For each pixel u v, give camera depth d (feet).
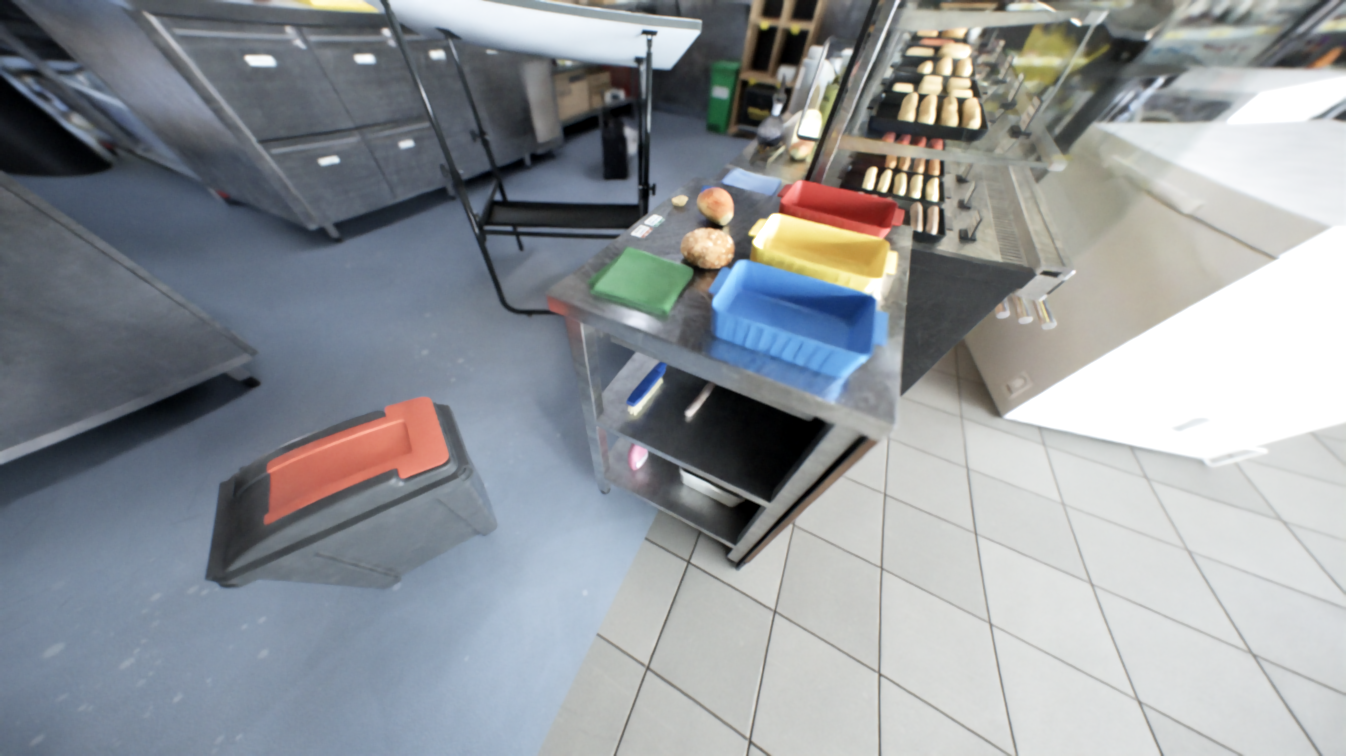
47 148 7.466
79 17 5.449
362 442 2.743
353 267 6.813
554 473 4.413
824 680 3.339
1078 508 4.706
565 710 3.075
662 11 13.880
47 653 3.274
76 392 3.859
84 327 3.743
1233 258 3.855
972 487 4.762
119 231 6.793
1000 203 3.763
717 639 3.451
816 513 4.341
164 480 4.123
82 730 3.016
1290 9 8.941
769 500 2.641
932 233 3.070
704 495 3.824
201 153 6.578
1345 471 5.416
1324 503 5.073
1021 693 3.459
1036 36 5.819
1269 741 3.522
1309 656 3.967
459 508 3.205
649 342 1.900
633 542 3.951
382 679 3.149
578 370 2.532
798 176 3.989
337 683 3.132
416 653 3.256
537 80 9.658
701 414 3.117
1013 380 5.459
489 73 8.457
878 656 3.494
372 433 2.798
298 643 3.284
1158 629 3.936
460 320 6.120
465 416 4.865
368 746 2.926
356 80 6.564
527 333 6.043
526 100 9.536
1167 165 4.593
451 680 3.155
